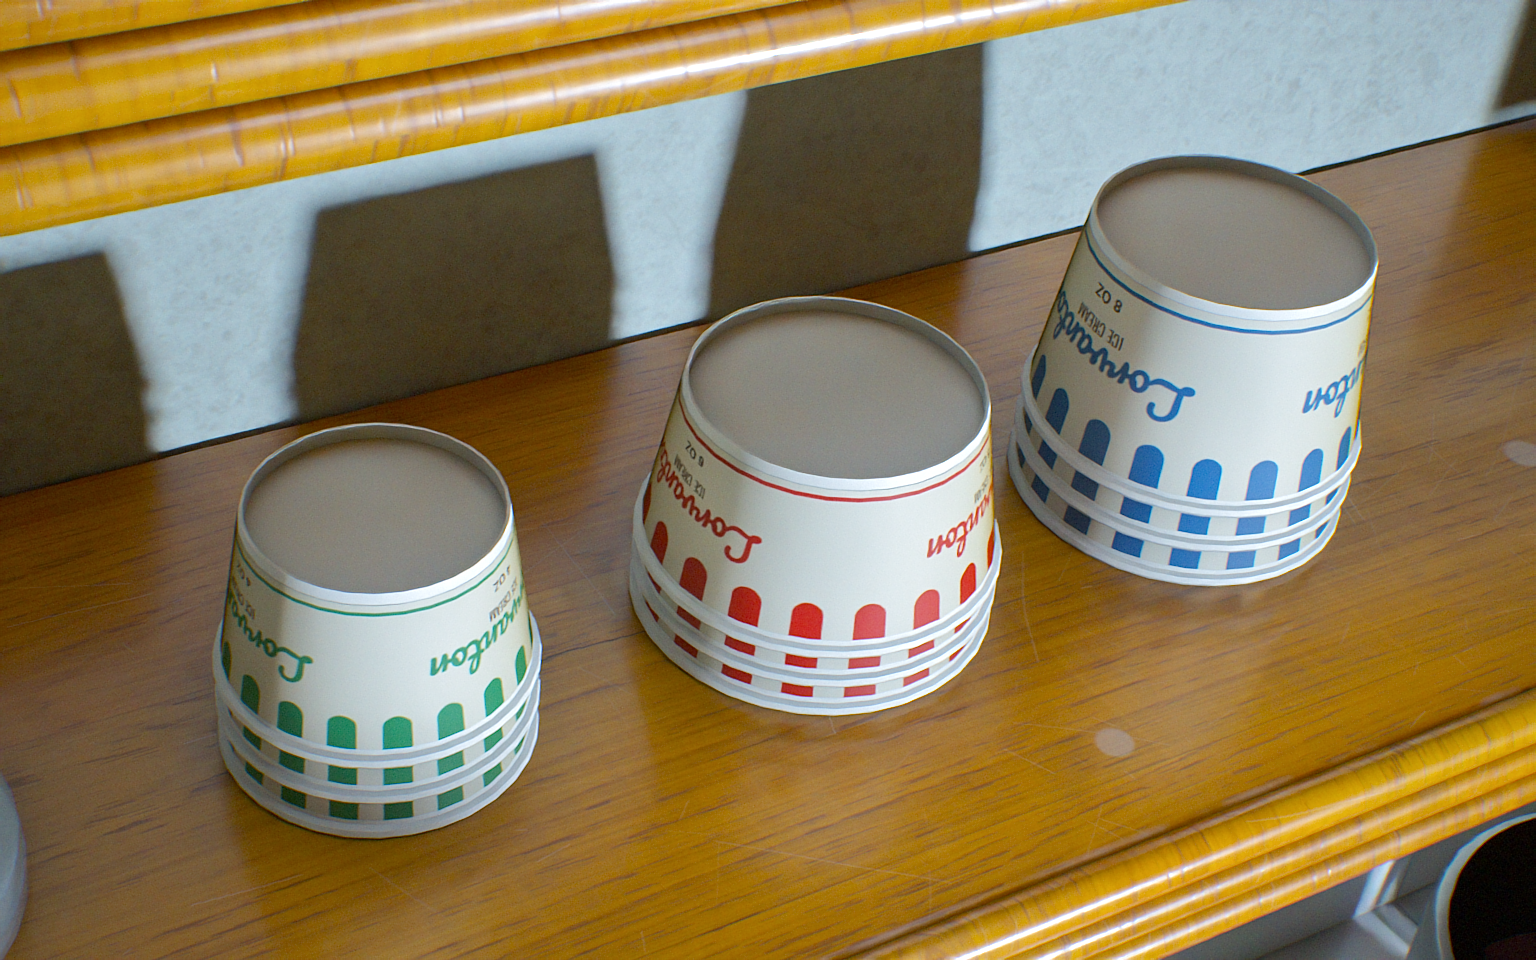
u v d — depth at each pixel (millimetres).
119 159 312
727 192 709
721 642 597
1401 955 1166
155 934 526
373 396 687
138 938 525
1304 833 594
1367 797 602
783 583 580
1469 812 638
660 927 542
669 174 694
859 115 718
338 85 327
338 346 669
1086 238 641
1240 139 815
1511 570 674
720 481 578
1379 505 692
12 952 519
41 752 566
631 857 557
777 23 356
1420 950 937
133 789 560
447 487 554
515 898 544
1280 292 624
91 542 627
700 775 581
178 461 657
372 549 534
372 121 328
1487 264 803
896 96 721
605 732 589
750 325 619
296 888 541
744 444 579
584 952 534
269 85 316
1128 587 652
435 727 540
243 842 550
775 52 357
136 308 628
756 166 709
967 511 589
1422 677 634
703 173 700
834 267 751
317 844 552
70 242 606
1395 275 792
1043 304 759
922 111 730
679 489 592
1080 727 606
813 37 359
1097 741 603
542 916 541
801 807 575
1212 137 807
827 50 361
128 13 299
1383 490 698
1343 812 598
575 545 644
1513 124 885
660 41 348
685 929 542
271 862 546
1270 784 597
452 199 659
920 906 554
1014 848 571
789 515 571
